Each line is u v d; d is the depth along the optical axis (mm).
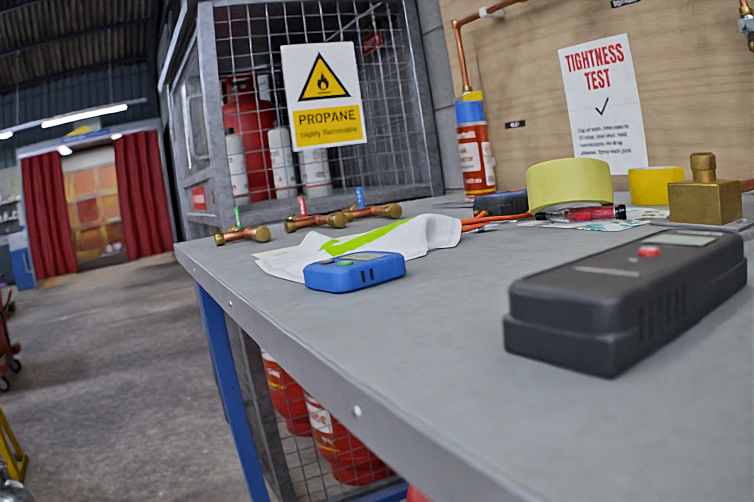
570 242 501
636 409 169
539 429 172
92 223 9955
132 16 9097
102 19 8732
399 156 1740
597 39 900
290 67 1329
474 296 359
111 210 10127
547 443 161
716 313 240
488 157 1072
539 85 1080
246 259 694
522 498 136
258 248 795
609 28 864
